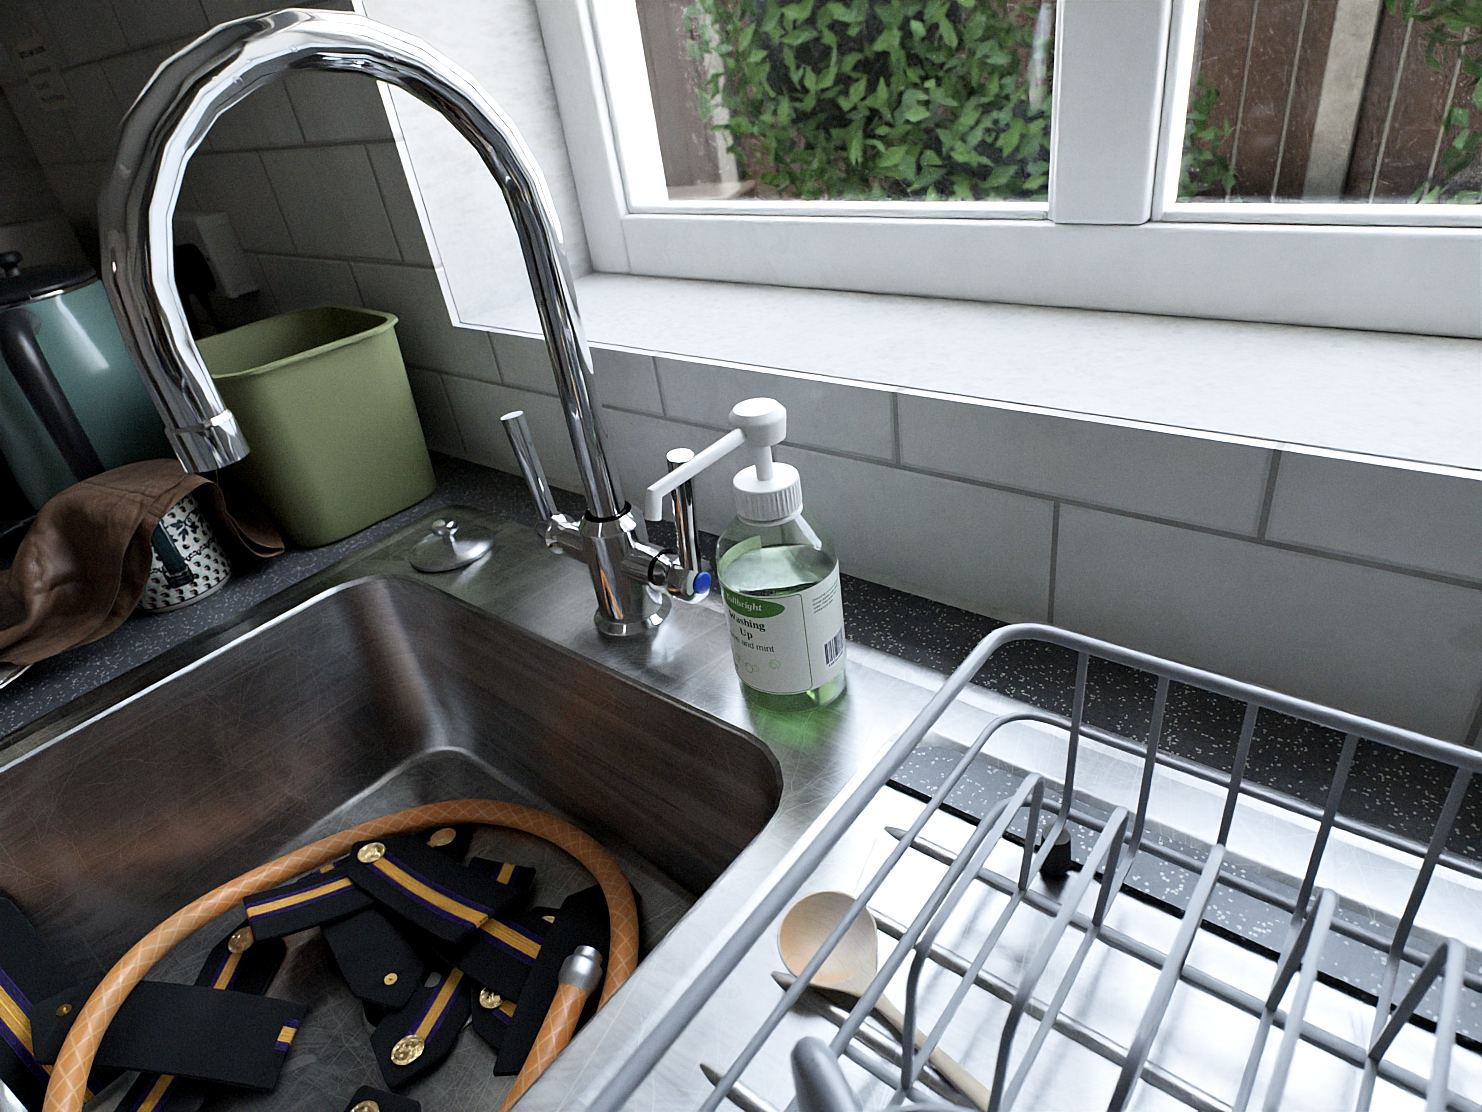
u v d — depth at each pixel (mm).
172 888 623
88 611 629
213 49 322
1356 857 370
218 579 697
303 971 586
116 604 637
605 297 786
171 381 336
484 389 791
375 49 364
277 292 960
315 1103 509
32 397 676
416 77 382
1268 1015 300
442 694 727
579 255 860
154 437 793
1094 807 411
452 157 734
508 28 745
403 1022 541
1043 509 489
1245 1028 323
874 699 490
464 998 551
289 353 808
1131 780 419
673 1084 330
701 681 523
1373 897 353
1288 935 324
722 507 662
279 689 656
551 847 651
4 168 1212
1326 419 414
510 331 732
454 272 760
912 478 536
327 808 703
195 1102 510
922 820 331
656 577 530
